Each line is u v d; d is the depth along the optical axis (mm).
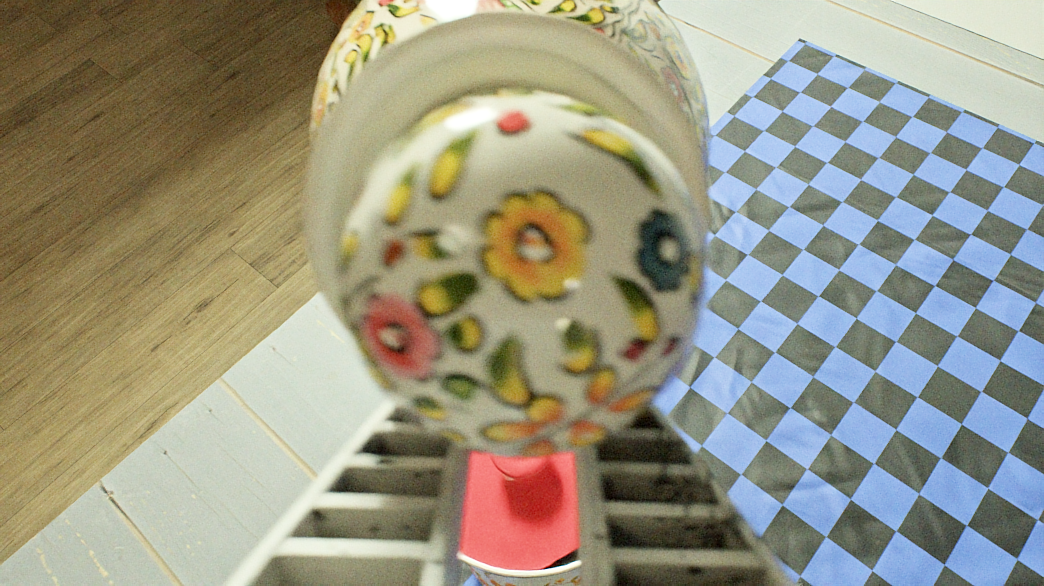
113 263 1780
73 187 1932
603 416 76
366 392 662
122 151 1994
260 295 1696
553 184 69
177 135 2012
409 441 118
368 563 93
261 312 1669
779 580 90
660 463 120
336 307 118
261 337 1632
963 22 862
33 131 2065
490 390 71
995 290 671
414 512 101
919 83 824
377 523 102
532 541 403
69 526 614
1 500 1466
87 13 2358
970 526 560
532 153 70
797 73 845
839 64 848
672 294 74
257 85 2103
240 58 2175
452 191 70
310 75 2110
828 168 764
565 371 70
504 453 80
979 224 712
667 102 111
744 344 659
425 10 207
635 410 79
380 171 77
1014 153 757
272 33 2230
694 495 111
